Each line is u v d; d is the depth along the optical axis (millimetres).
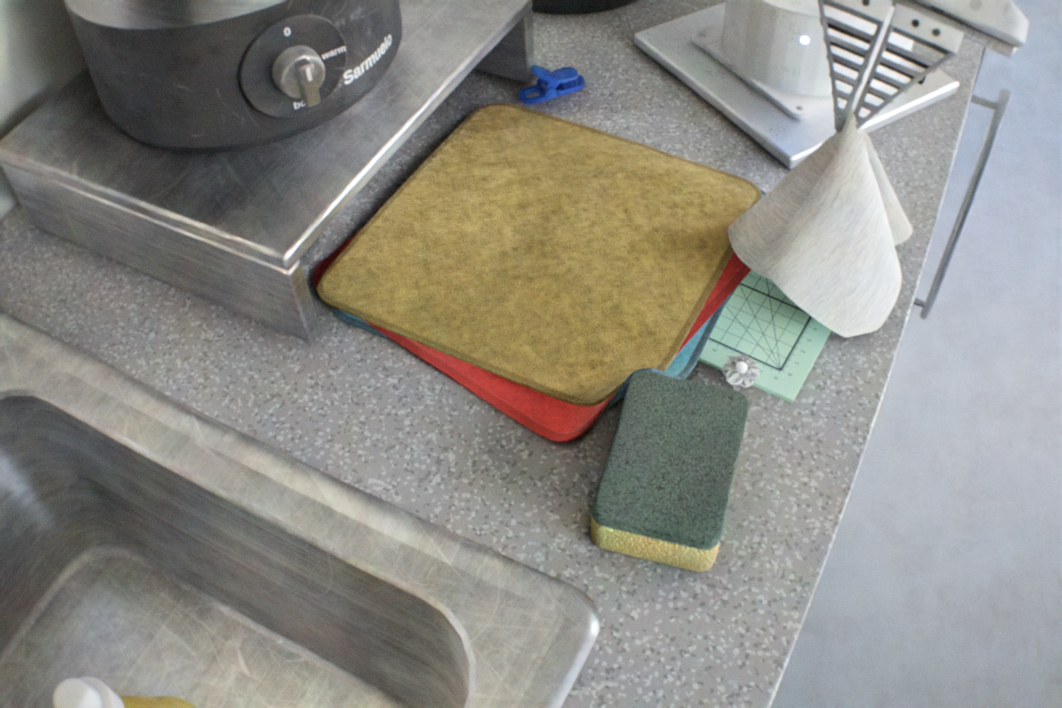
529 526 507
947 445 1606
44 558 654
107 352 587
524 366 566
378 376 571
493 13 679
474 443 540
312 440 543
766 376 561
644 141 700
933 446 1606
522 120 709
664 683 452
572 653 458
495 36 665
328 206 554
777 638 464
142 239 594
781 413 548
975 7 458
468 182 667
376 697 620
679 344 570
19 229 663
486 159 682
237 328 597
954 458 1589
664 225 632
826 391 557
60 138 609
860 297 556
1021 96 2235
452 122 718
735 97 714
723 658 458
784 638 464
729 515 508
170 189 569
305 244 543
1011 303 1806
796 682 1359
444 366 570
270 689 623
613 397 534
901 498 1545
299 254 541
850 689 1347
